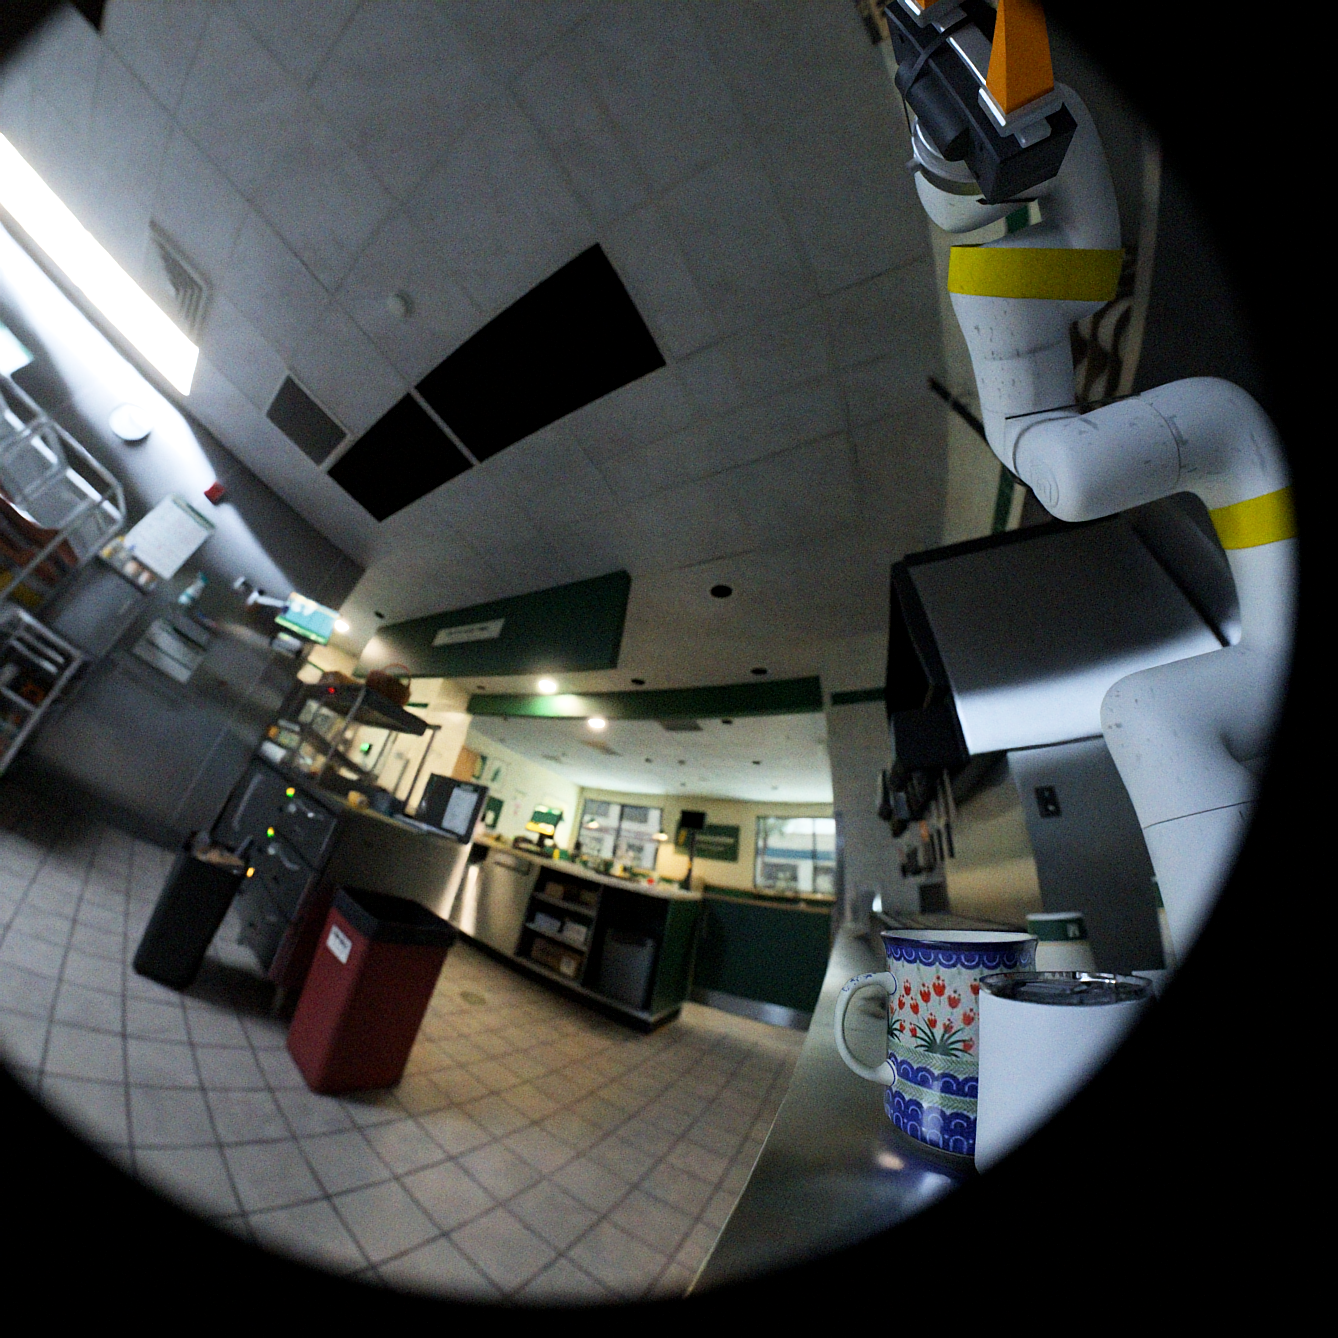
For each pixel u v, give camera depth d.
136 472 2.094
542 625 2.699
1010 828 0.393
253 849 1.550
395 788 4.252
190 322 1.760
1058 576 0.491
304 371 1.950
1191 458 0.106
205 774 2.079
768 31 0.591
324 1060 0.689
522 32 0.724
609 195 1.075
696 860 7.020
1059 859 0.288
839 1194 0.054
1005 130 0.080
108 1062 0.372
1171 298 0.159
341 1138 0.501
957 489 1.341
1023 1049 0.052
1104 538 0.450
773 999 1.664
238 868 1.129
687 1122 0.818
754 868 6.308
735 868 6.478
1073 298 0.141
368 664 4.047
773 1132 0.097
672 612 2.791
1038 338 0.172
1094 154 0.086
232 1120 0.416
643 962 1.881
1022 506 0.864
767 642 2.771
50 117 0.808
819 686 2.871
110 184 1.140
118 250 1.448
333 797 1.534
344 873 1.272
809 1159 0.076
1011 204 0.142
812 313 1.173
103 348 1.921
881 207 0.842
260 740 2.486
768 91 0.715
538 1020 1.553
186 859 0.972
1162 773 0.102
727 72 0.707
